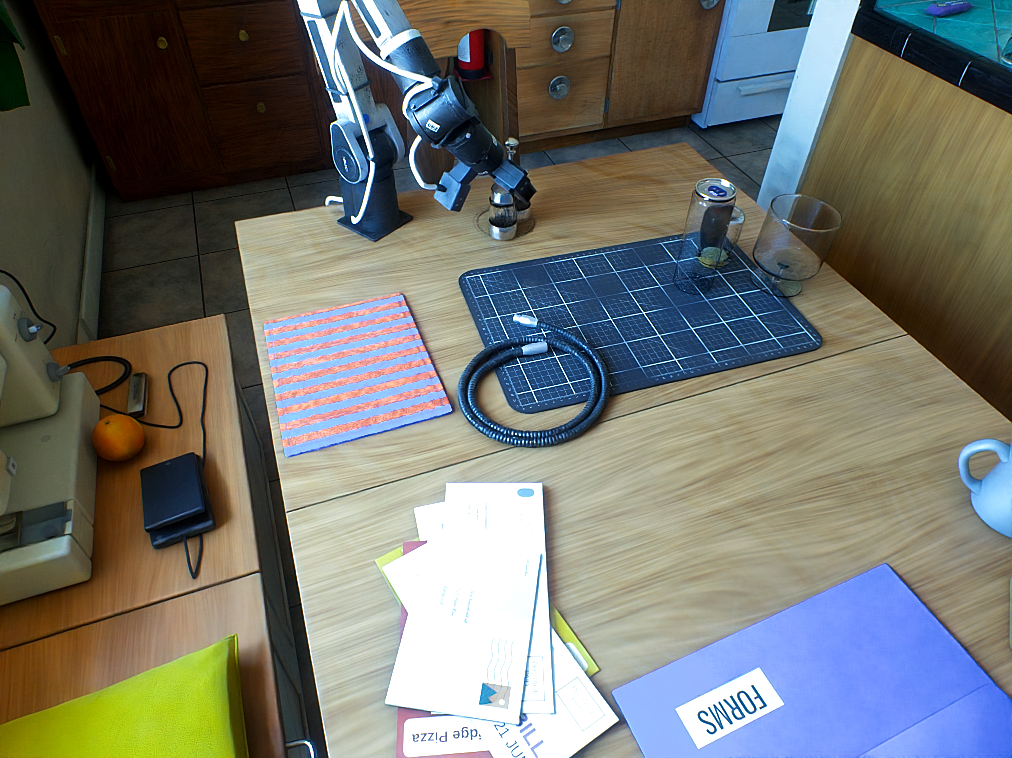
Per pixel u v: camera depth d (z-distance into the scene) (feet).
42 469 3.378
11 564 3.019
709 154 9.462
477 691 1.979
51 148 6.943
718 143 9.691
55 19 6.864
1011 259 4.132
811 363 3.009
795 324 3.175
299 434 2.669
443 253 3.544
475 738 1.909
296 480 2.533
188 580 3.278
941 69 4.208
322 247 3.566
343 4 2.841
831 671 2.053
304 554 2.320
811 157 5.442
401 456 2.618
